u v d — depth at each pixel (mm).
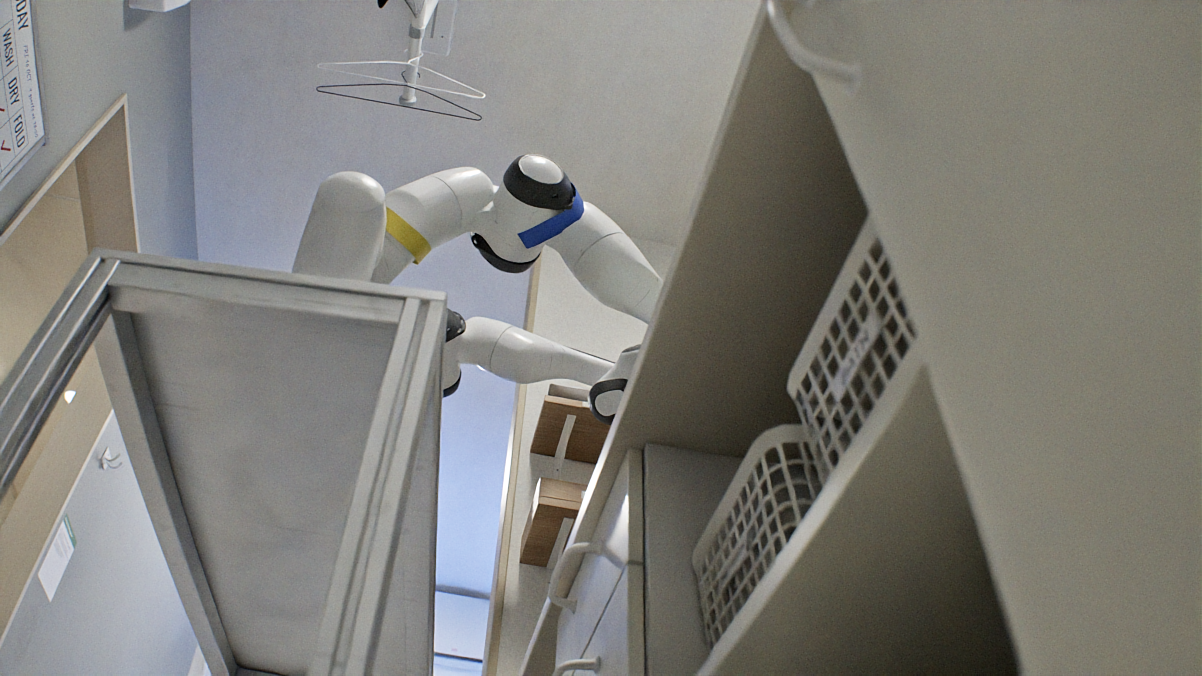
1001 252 346
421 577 1140
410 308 870
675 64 2536
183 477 1095
